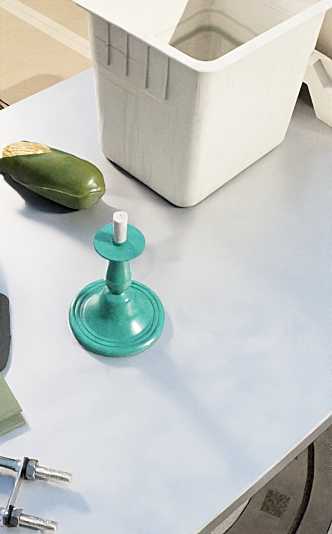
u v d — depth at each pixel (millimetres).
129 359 828
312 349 852
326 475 1326
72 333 843
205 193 972
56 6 1910
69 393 795
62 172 923
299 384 822
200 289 896
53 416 776
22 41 1801
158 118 890
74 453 752
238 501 747
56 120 1070
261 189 1010
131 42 842
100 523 707
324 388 821
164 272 908
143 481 738
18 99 1658
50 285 884
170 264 917
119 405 791
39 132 1052
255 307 885
